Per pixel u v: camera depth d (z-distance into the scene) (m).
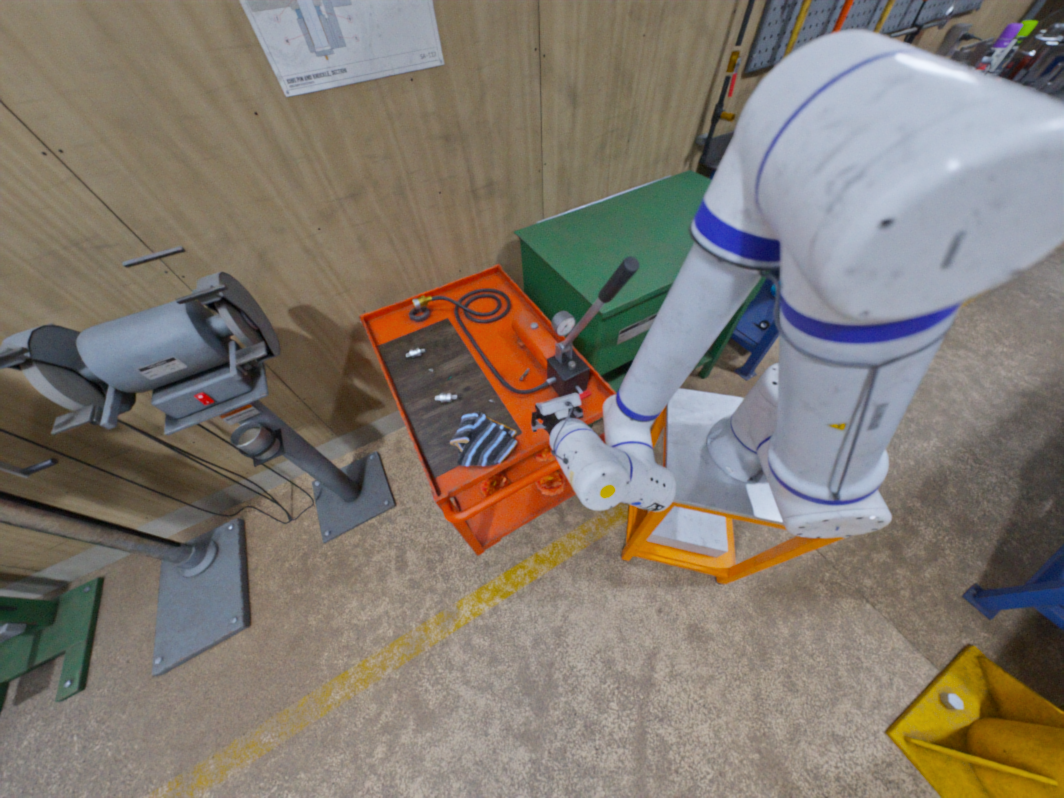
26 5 0.639
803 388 0.411
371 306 1.358
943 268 0.236
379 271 1.279
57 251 0.862
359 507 1.672
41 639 1.416
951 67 0.231
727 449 0.895
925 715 1.147
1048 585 1.150
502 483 1.468
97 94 0.737
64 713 1.298
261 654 1.367
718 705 1.206
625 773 1.124
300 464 1.355
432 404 1.094
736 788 1.093
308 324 1.286
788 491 0.629
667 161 1.575
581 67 1.144
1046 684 1.195
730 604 1.375
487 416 1.056
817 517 0.615
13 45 0.659
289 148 0.935
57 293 0.912
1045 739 0.960
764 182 0.319
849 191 0.231
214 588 1.475
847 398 0.382
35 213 0.805
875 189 0.216
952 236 0.219
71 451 1.193
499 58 1.022
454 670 1.302
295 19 0.793
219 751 1.211
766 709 1.193
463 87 1.028
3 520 0.993
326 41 0.837
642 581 1.438
